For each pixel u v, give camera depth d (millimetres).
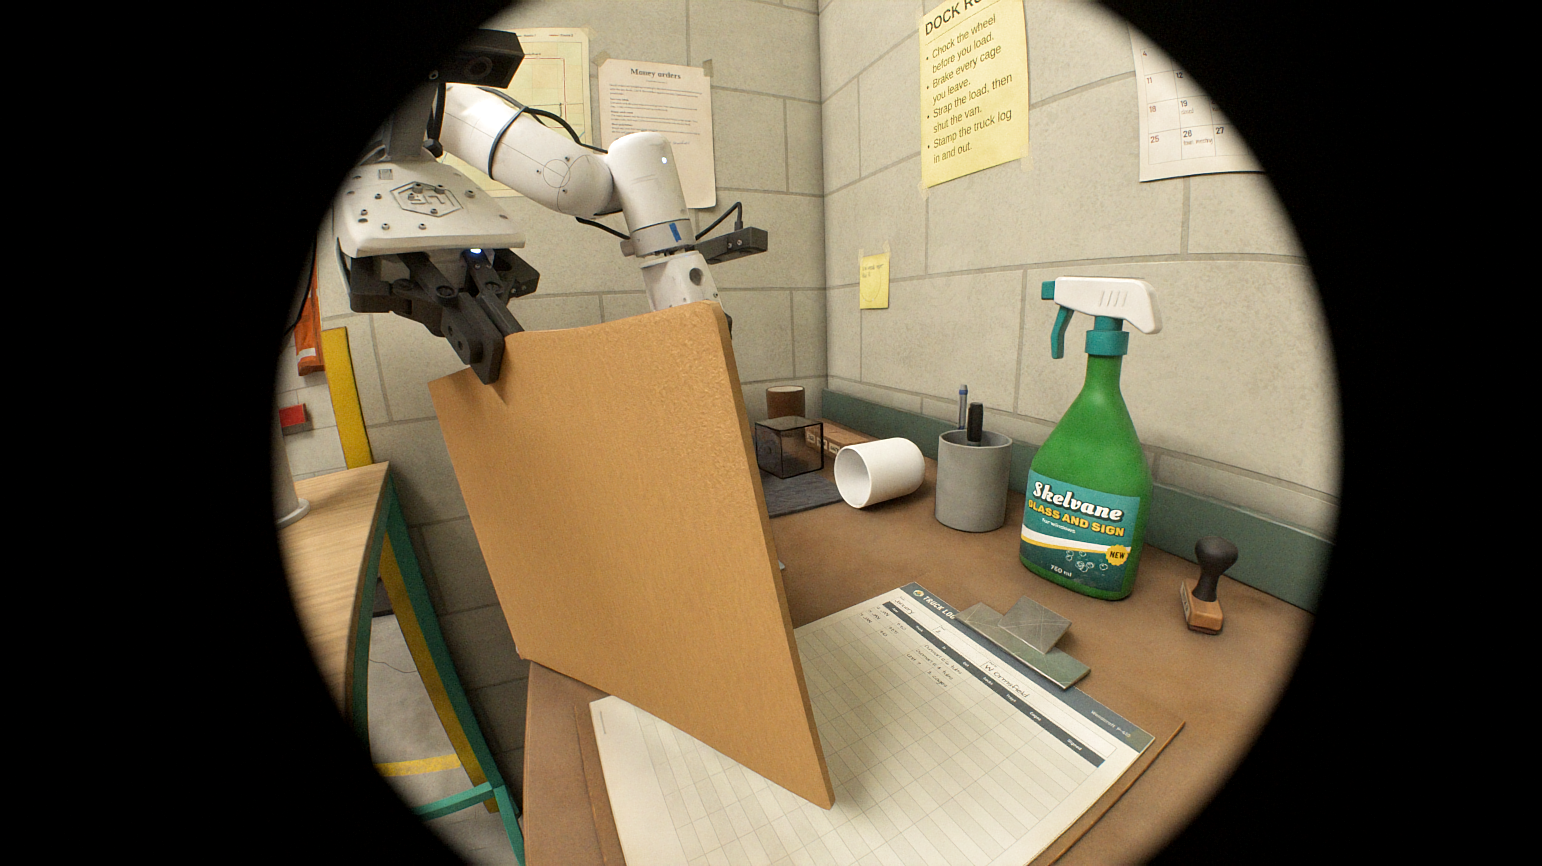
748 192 947
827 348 1115
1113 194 469
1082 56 454
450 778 1092
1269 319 357
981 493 503
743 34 855
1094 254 505
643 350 156
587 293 863
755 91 897
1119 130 444
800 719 174
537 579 285
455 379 265
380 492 615
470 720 907
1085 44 445
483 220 249
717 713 215
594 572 242
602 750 252
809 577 441
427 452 802
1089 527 374
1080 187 502
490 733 973
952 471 512
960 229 683
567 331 184
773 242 997
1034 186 557
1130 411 499
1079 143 490
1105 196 478
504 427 250
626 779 235
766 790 230
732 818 214
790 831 208
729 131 898
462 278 253
